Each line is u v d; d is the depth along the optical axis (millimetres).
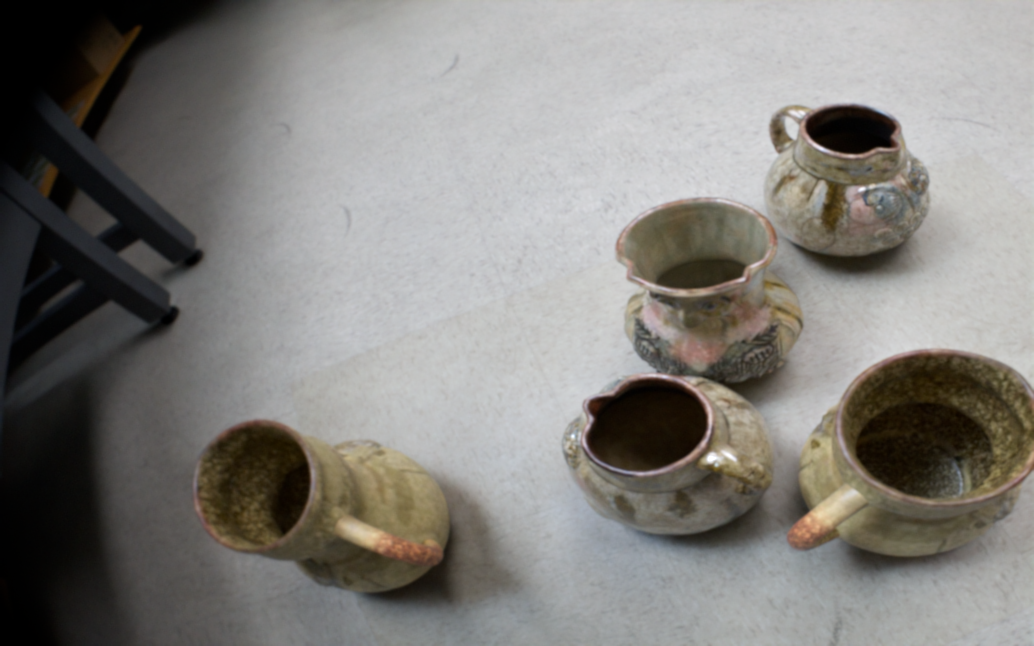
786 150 700
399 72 1048
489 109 965
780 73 975
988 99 941
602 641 606
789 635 607
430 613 616
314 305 800
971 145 891
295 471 571
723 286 528
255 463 499
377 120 978
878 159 640
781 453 693
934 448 681
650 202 851
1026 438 451
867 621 611
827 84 959
